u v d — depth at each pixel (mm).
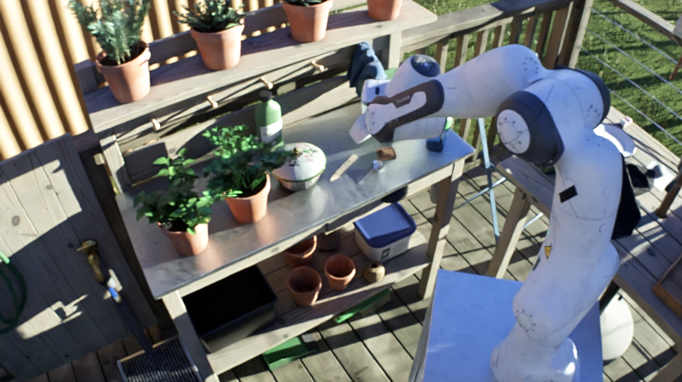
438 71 1074
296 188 1405
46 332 1621
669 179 1652
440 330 1180
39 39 2004
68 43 2144
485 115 878
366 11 1461
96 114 1111
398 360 1962
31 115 2171
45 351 1673
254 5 3050
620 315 2009
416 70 1059
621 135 1802
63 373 1851
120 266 1644
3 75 1925
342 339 2029
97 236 1511
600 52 3749
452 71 896
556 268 792
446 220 1808
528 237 2405
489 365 1111
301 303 1803
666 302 1273
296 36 1317
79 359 1905
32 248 1385
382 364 1950
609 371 1880
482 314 1209
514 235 1853
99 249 1547
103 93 1172
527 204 1738
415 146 1582
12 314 1480
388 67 1717
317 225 1369
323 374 1919
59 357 1736
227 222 1358
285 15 1385
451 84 884
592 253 758
